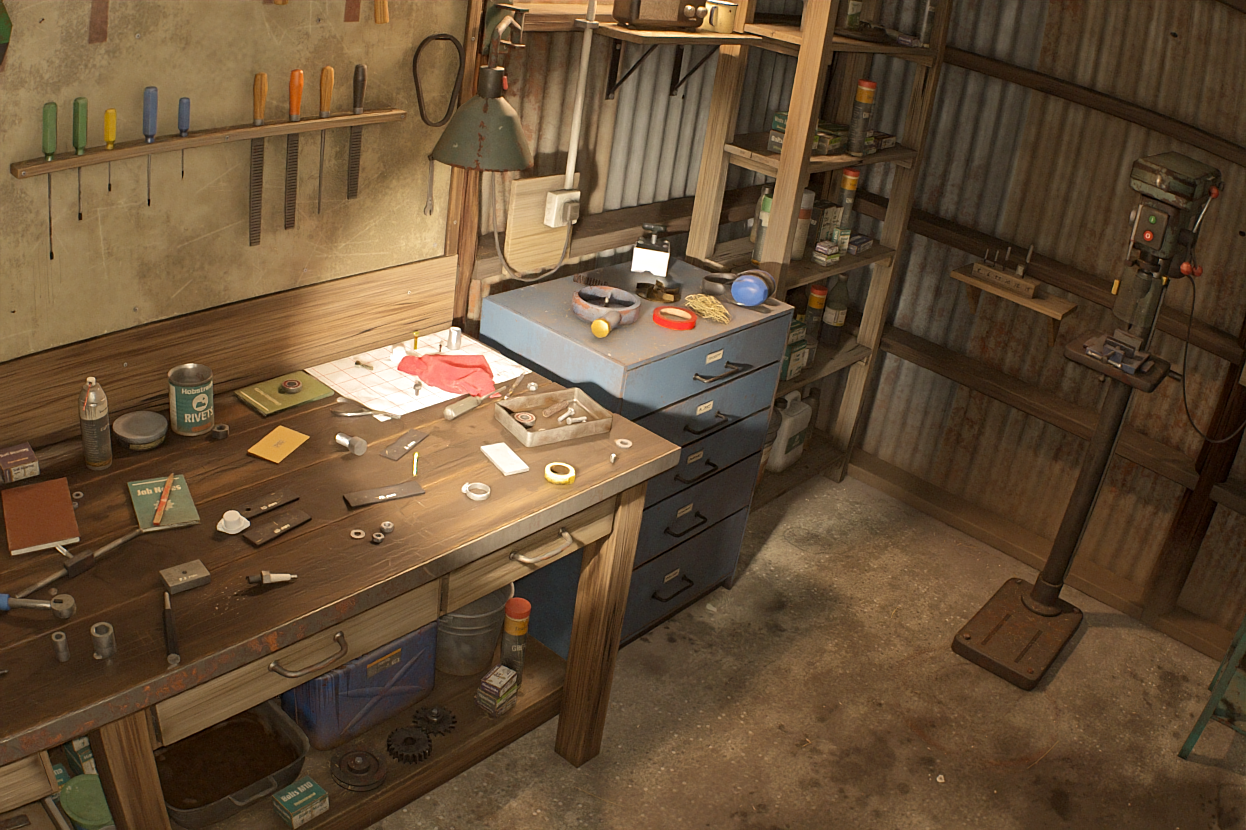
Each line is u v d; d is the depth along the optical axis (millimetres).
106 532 1597
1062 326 3414
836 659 2971
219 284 1979
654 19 2478
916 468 3942
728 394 2734
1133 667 3046
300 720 2097
